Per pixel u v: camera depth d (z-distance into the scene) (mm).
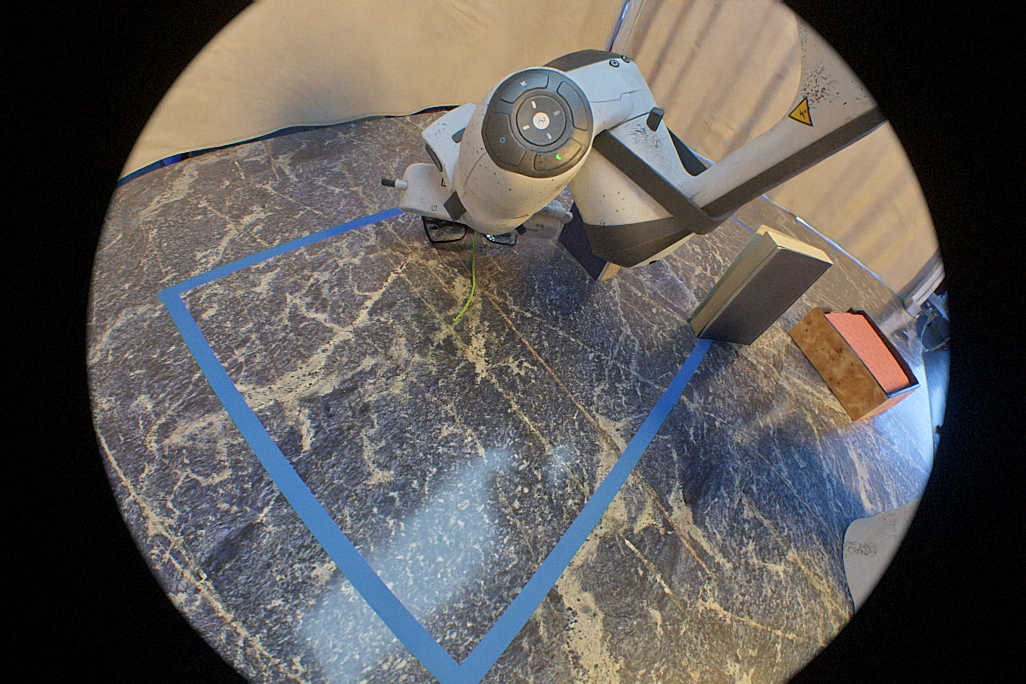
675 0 1035
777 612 322
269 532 266
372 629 246
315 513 284
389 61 699
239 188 507
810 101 185
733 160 238
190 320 356
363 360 386
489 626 267
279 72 570
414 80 761
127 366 305
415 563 282
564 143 228
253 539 259
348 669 225
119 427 270
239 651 208
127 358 310
